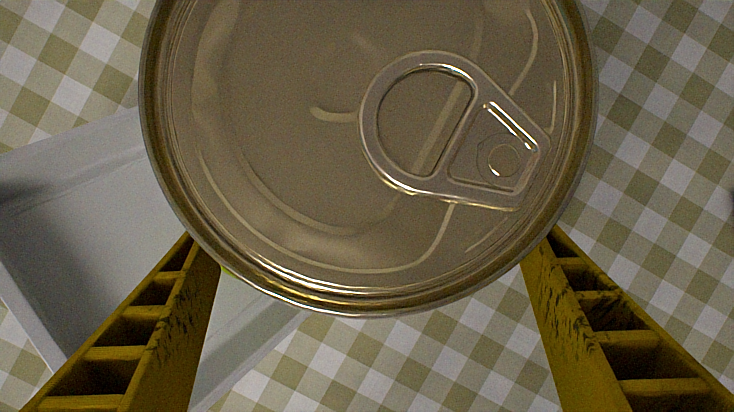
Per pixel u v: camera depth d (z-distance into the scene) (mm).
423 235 93
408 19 95
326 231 92
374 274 92
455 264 92
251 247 92
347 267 92
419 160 93
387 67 92
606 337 85
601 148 440
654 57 437
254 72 94
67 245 310
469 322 443
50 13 402
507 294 443
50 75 405
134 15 406
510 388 450
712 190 449
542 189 93
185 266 105
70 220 315
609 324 96
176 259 110
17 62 403
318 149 94
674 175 446
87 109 409
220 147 93
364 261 92
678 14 436
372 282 92
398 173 91
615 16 432
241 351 346
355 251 92
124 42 407
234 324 365
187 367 101
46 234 305
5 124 406
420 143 94
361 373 440
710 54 440
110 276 320
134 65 409
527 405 452
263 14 95
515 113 92
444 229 92
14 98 405
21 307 268
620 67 436
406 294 92
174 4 94
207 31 94
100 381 90
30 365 421
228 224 92
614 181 442
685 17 436
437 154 93
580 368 87
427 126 94
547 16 94
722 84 443
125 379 90
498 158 92
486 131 93
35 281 296
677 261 451
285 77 94
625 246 447
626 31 434
